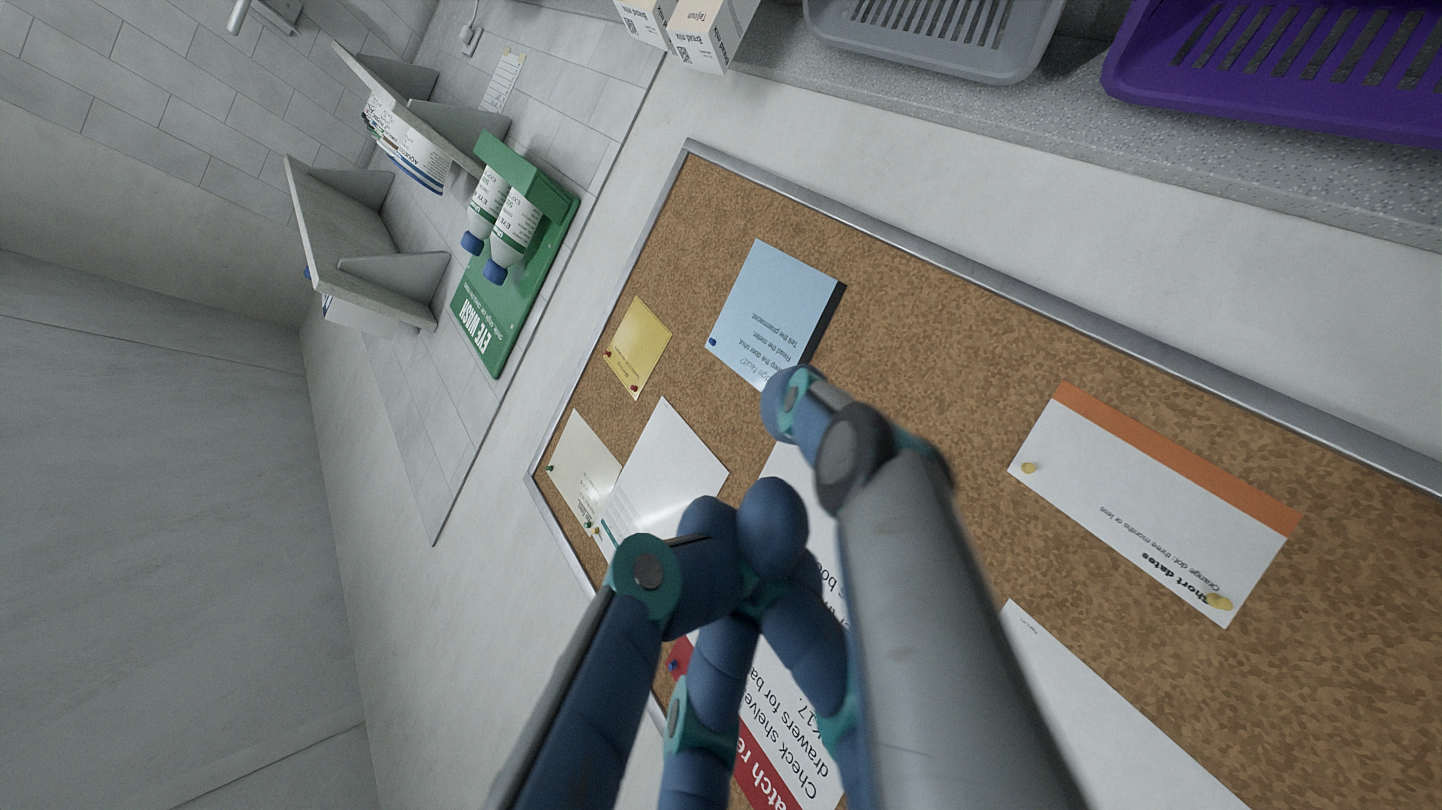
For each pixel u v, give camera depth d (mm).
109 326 1010
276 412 1141
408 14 1355
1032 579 304
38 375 826
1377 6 235
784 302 457
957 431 348
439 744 625
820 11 443
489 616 626
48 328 910
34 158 966
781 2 545
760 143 539
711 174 559
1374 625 226
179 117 1094
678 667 434
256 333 1331
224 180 1200
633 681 52
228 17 1088
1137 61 294
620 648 53
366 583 844
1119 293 320
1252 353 277
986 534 323
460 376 805
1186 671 257
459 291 854
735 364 474
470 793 570
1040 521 308
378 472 920
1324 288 267
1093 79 342
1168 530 273
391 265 853
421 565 752
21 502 668
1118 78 298
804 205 469
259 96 1184
